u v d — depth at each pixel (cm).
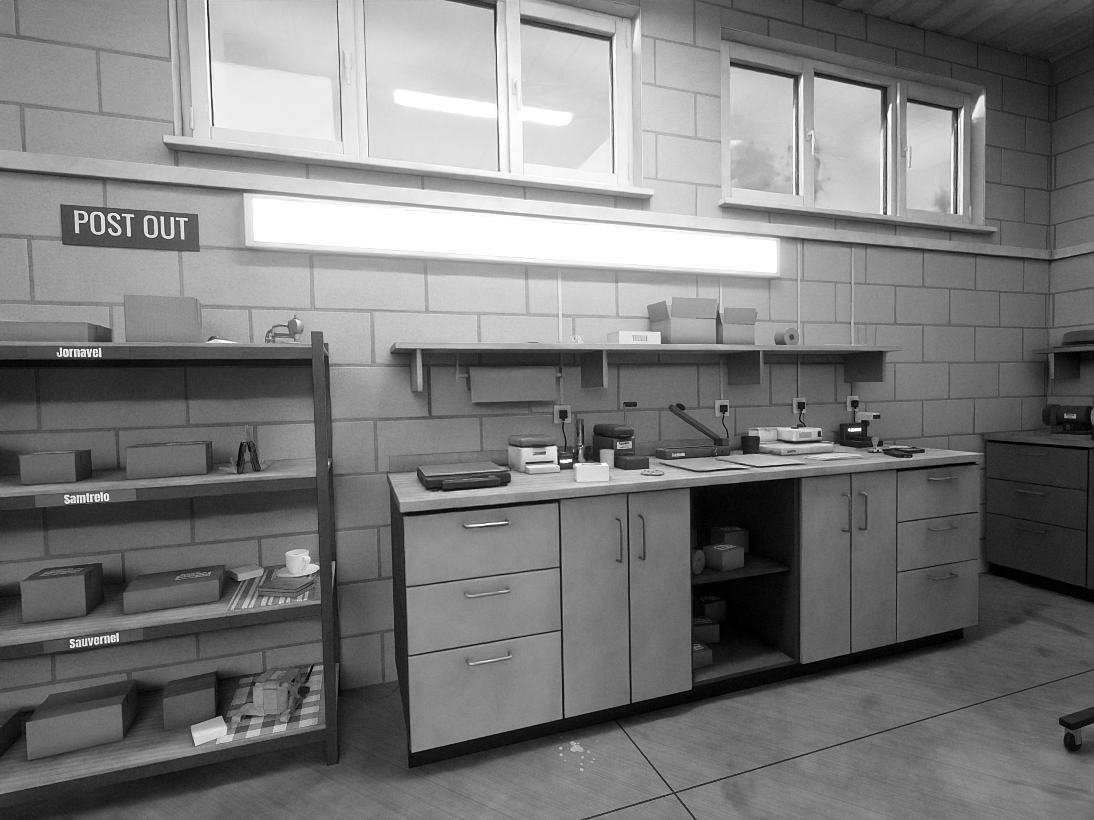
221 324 215.9
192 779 182.6
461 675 183.6
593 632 198.8
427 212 235.1
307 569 214.1
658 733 201.9
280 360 221.5
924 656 254.4
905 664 247.6
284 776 183.2
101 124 201.5
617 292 270.9
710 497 283.4
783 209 295.1
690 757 188.5
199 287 213.1
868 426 296.9
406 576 176.8
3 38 191.7
